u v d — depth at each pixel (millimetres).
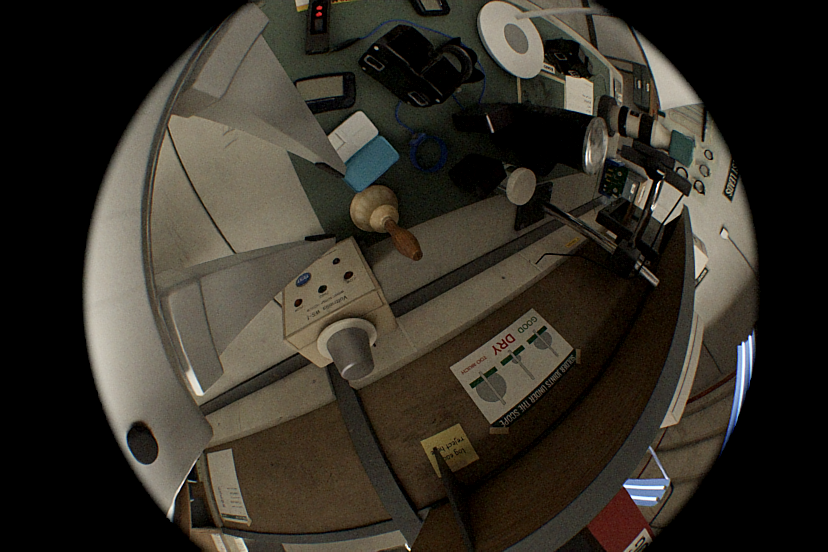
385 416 399
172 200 114
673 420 82
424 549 101
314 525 212
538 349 435
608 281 511
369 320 259
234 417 365
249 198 198
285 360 422
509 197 329
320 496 270
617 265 314
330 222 290
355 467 324
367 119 200
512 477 214
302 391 419
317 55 110
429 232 404
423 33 129
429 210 366
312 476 304
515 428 336
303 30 69
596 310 460
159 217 108
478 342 482
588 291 506
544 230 616
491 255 551
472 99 241
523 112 217
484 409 376
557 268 586
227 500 189
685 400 82
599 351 387
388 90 190
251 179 184
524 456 276
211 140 112
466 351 472
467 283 559
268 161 183
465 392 410
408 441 357
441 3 77
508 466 279
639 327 304
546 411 341
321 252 105
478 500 195
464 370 441
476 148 315
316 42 87
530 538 56
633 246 279
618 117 152
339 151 215
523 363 423
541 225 600
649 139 124
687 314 115
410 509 241
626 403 139
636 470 1007
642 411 89
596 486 67
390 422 389
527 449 292
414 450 342
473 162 300
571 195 576
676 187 121
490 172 270
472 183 284
